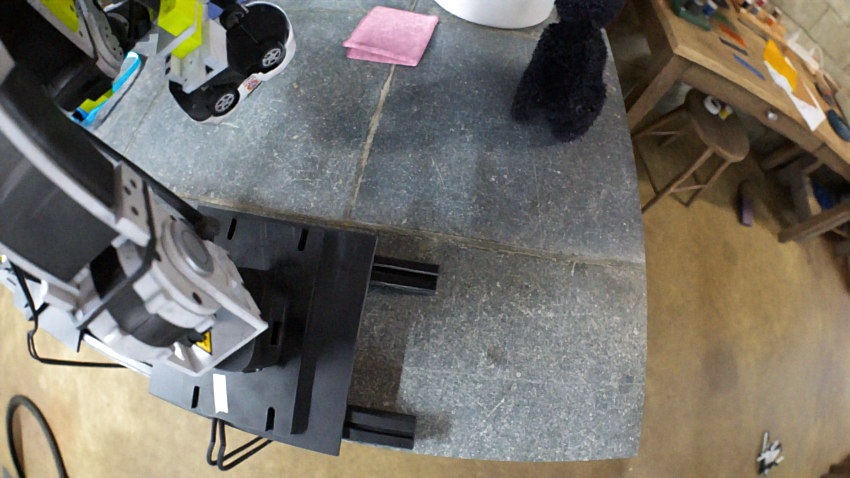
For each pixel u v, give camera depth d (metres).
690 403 0.991
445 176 0.417
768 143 1.383
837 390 0.975
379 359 0.336
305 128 0.429
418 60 0.476
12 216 0.075
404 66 0.480
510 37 0.526
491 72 0.489
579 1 0.330
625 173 0.443
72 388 0.809
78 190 0.099
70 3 0.116
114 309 0.130
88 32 0.151
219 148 0.411
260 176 0.400
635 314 0.370
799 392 0.991
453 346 0.346
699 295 1.151
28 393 0.728
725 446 0.919
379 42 0.486
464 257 0.382
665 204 1.289
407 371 0.334
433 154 0.427
